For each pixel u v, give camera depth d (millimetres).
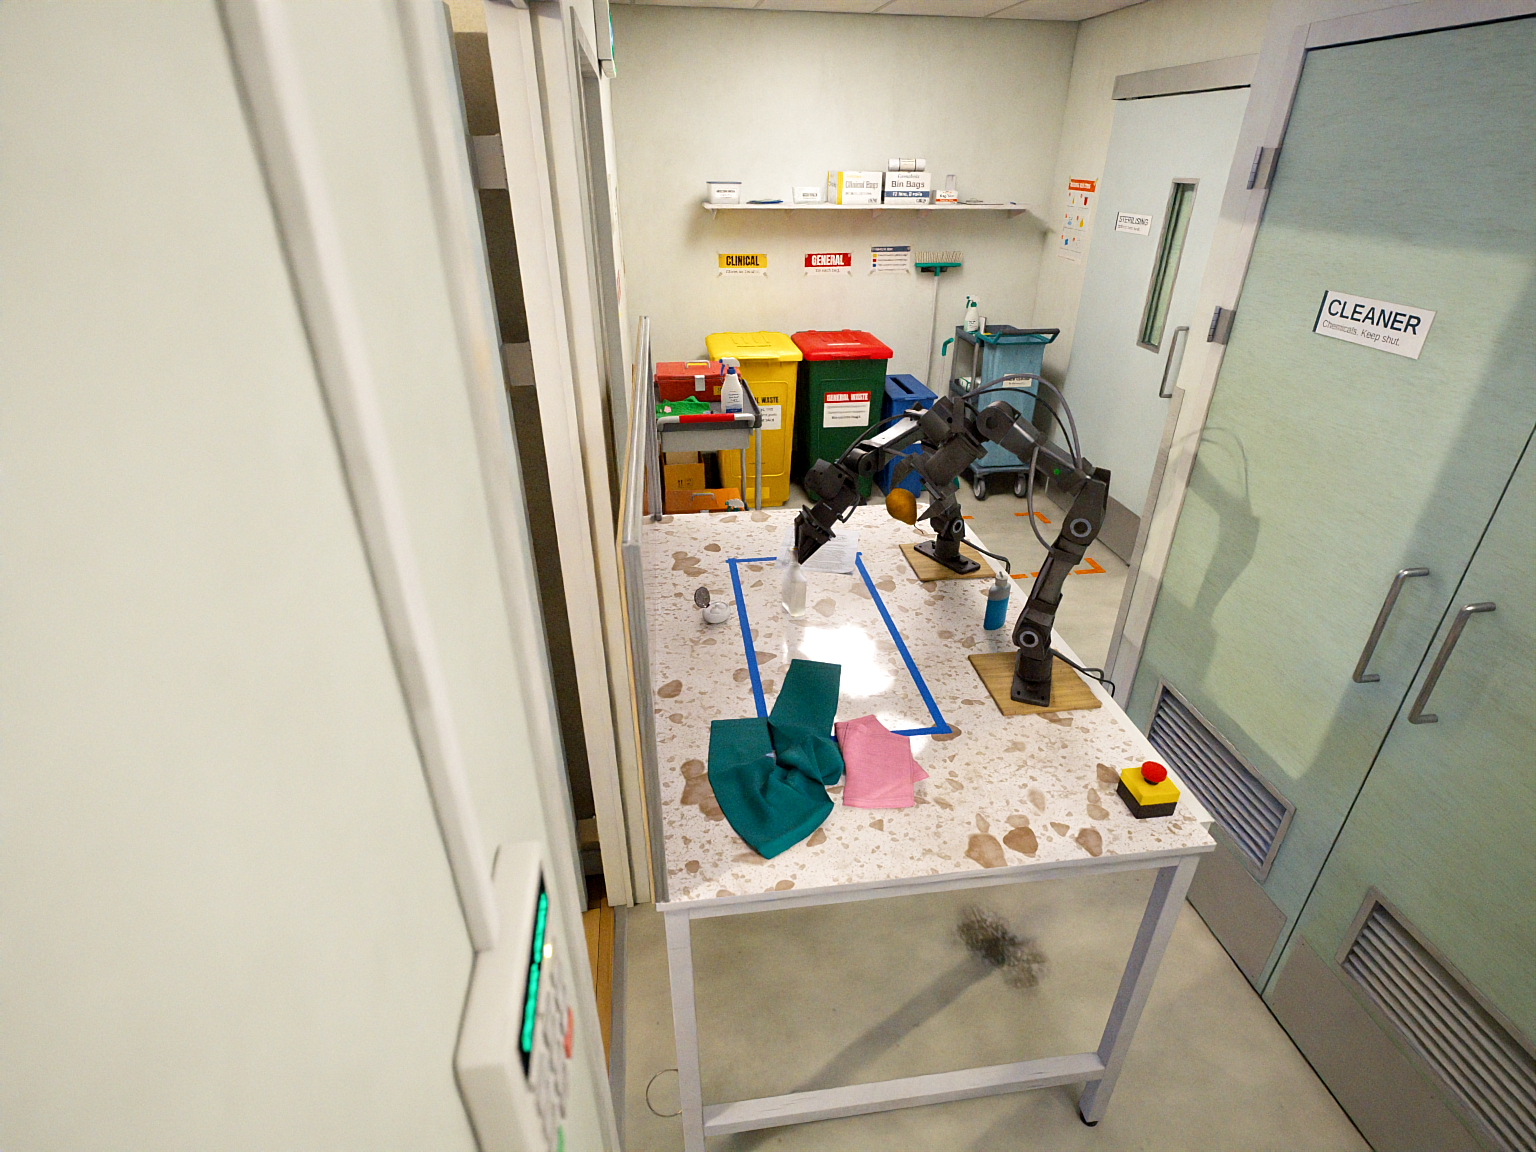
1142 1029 1889
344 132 299
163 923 165
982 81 4318
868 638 1819
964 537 2306
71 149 154
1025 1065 1596
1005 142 4483
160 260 179
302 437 245
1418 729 1492
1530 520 1275
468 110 1375
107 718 153
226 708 194
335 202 285
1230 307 1888
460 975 374
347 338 256
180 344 185
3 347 134
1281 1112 1727
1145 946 1423
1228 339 1914
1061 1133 1686
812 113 4261
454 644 403
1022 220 4701
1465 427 1367
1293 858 1819
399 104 371
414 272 377
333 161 286
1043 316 4851
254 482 214
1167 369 3540
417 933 319
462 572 428
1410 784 1516
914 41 4178
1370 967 1638
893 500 1627
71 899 141
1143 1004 1498
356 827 266
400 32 379
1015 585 2057
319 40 280
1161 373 3669
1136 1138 1679
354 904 260
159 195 181
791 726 1519
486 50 1339
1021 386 4491
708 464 5111
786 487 4615
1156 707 2292
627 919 2145
